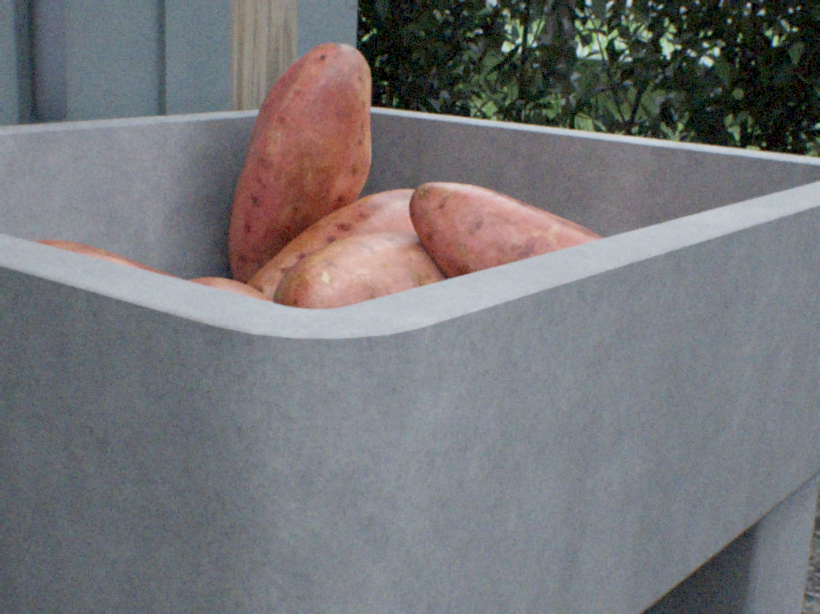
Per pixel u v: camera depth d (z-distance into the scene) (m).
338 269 0.657
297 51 0.990
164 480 0.356
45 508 0.400
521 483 0.402
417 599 0.367
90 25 0.826
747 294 0.528
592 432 0.436
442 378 0.348
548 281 0.391
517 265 0.412
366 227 0.775
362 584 0.348
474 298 0.364
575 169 0.832
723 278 0.501
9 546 0.420
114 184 0.780
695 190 0.780
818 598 1.182
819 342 0.627
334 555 0.341
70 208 0.756
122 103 0.860
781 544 0.727
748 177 0.757
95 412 0.370
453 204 0.679
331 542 0.339
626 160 0.807
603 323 0.423
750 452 0.581
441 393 0.350
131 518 0.371
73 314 0.366
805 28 1.830
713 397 0.525
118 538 0.377
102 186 0.773
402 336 0.329
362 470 0.335
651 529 0.504
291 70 0.801
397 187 0.930
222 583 0.350
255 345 0.321
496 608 0.409
